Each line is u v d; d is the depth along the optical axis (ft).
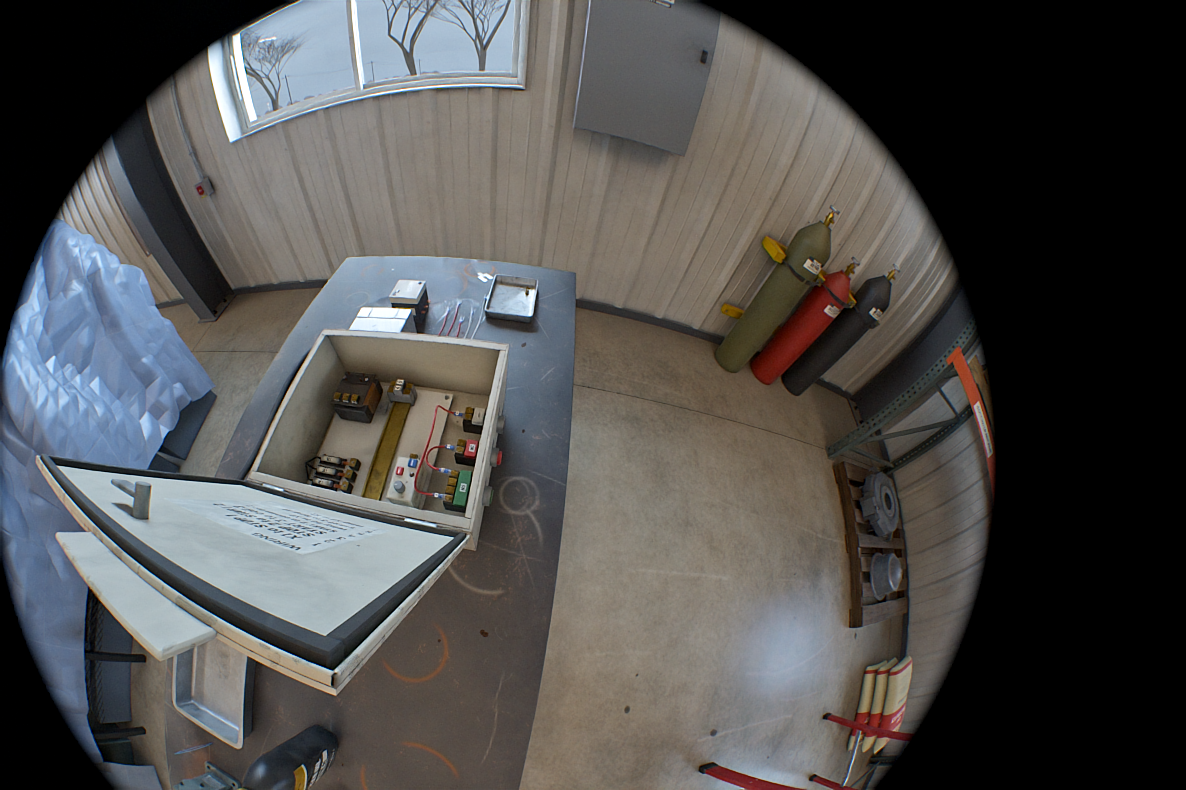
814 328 4.182
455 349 1.692
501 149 3.809
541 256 5.685
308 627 0.277
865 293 3.079
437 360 1.799
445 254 5.938
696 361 6.144
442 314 2.471
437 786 1.153
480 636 1.525
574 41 1.869
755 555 4.394
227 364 5.928
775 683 3.410
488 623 1.555
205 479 0.969
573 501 4.785
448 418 1.966
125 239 4.245
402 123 3.412
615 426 5.355
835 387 6.038
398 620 0.358
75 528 2.025
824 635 3.636
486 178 4.300
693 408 5.596
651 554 4.448
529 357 2.287
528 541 1.742
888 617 3.170
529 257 5.756
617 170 3.769
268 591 0.326
